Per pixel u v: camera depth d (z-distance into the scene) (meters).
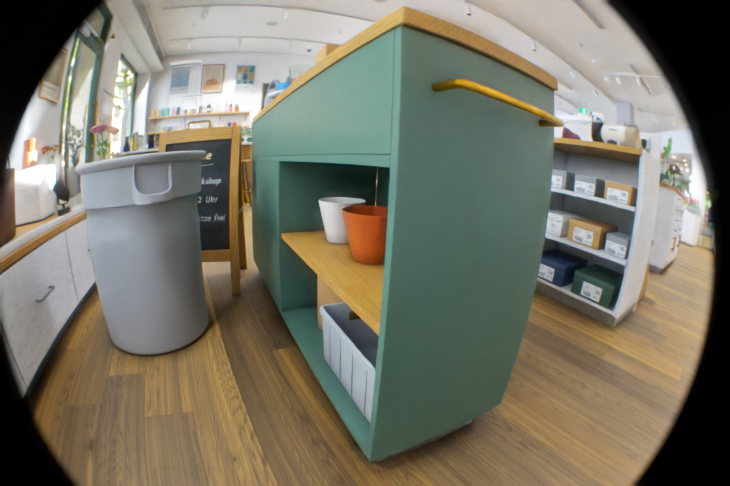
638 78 3.490
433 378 0.583
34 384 0.612
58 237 0.936
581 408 0.774
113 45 2.466
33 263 0.704
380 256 0.830
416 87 0.399
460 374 0.619
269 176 1.234
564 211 1.812
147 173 0.825
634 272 1.186
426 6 3.628
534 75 0.476
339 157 0.592
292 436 0.745
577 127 1.666
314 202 1.159
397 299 0.486
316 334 1.078
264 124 1.306
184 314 1.057
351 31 4.943
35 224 1.000
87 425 0.583
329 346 0.870
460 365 0.608
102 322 1.137
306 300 1.257
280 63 6.287
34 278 0.705
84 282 1.219
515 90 0.476
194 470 0.575
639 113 5.412
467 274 0.537
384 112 0.433
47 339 0.743
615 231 1.430
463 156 0.464
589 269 1.502
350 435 0.764
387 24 0.382
